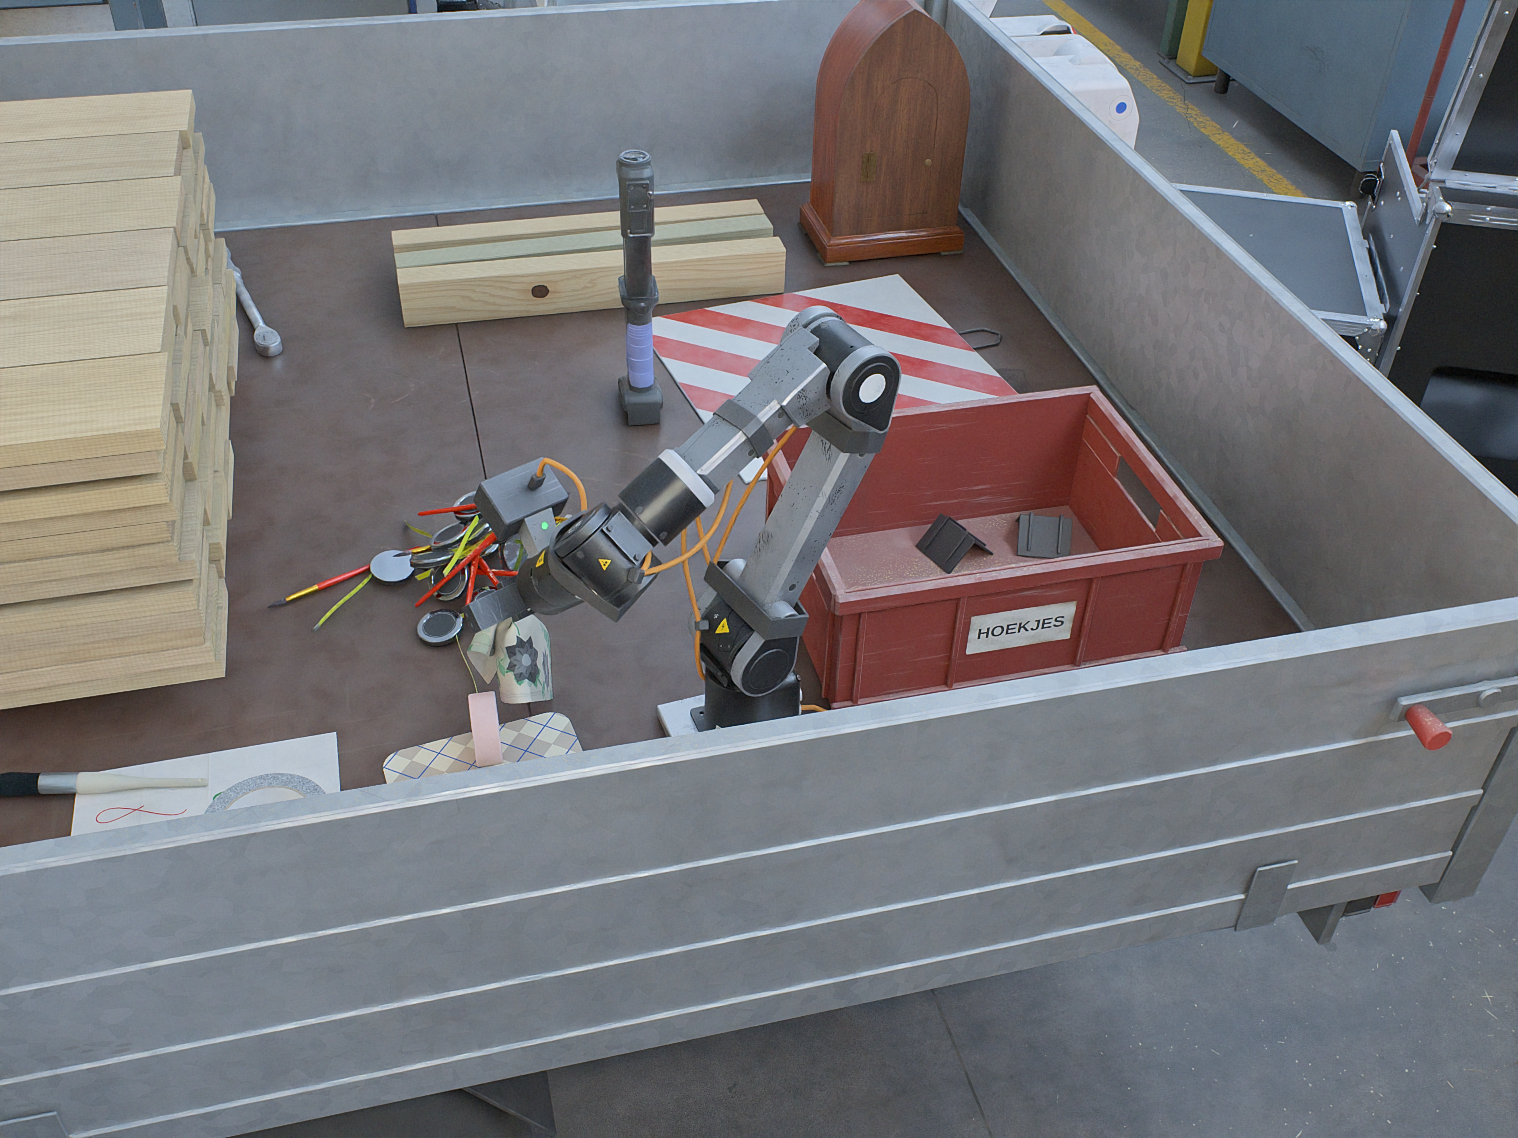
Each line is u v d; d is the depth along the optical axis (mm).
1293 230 2825
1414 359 2576
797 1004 1236
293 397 1896
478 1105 1421
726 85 2346
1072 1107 1859
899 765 1079
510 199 2363
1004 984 2000
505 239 2126
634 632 1557
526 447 1821
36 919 955
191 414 1432
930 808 1121
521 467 1264
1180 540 1429
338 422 1854
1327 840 1292
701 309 2099
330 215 2301
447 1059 1161
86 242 1456
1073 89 3616
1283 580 1618
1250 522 1667
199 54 2116
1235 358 1651
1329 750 1202
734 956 1176
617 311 2095
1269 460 1612
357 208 2318
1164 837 1225
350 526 1687
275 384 1919
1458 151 2434
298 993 1068
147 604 1311
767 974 1203
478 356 1988
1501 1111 1870
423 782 988
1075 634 1472
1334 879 1330
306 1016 1086
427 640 1526
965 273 2214
